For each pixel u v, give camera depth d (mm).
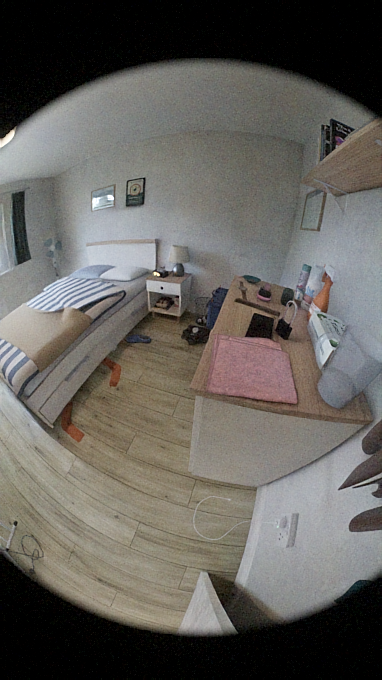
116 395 1277
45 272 2130
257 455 490
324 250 733
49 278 2265
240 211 1485
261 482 743
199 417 412
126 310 1721
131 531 555
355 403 312
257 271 1852
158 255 2003
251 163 1102
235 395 318
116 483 774
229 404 346
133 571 336
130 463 896
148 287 1859
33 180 937
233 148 1019
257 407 319
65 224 1865
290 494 510
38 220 1512
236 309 596
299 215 1196
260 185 1247
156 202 1576
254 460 525
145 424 1130
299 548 252
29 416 922
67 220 1817
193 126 817
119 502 683
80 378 1232
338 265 590
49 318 1087
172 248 1666
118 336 1690
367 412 290
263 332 485
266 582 208
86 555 326
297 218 1263
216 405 359
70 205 1646
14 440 711
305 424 335
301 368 396
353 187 322
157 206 1608
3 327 934
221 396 323
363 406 304
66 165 1071
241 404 324
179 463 948
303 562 186
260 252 1711
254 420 363
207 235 1735
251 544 502
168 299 2144
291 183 1134
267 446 435
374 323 357
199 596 198
